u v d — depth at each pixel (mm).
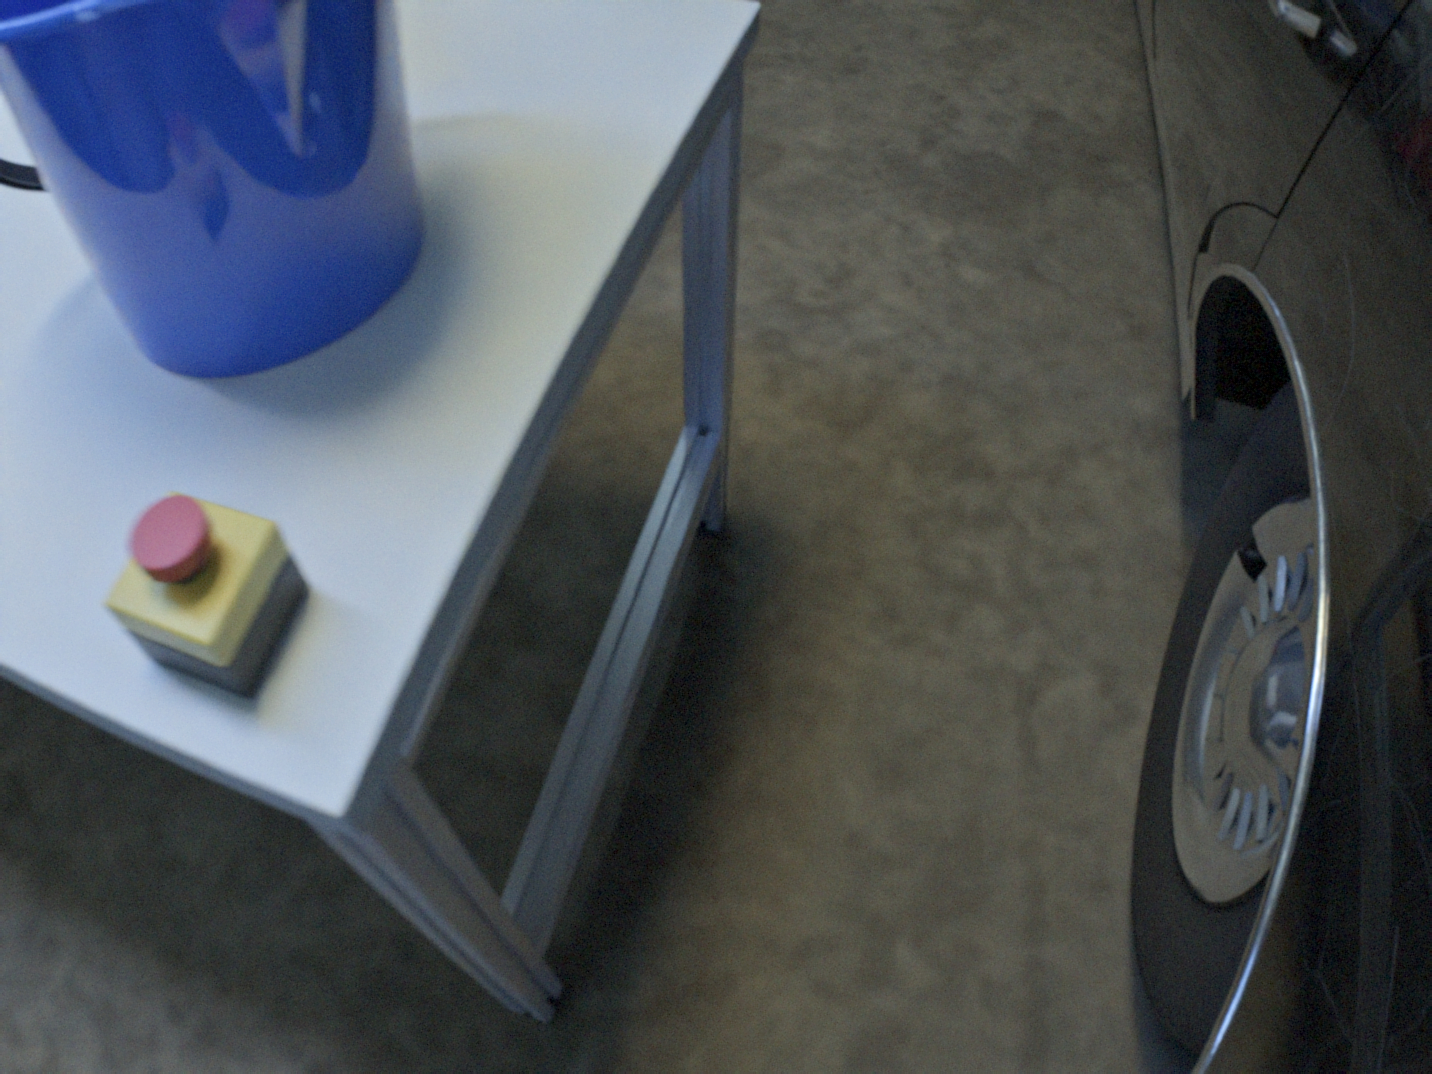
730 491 1465
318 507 514
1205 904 871
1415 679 445
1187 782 1013
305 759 434
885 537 1422
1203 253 1046
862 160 1931
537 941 891
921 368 1606
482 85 747
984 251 1778
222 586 422
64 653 459
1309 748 542
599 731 1015
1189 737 1044
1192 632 1113
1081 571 1390
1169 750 1094
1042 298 1711
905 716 1267
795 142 1963
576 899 1131
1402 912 390
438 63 772
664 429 1529
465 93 741
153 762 1205
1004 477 1484
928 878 1145
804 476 1481
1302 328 692
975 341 1644
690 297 1072
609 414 1545
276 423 547
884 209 1840
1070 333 1662
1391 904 402
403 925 1104
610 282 629
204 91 410
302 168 480
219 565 428
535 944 888
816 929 1112
